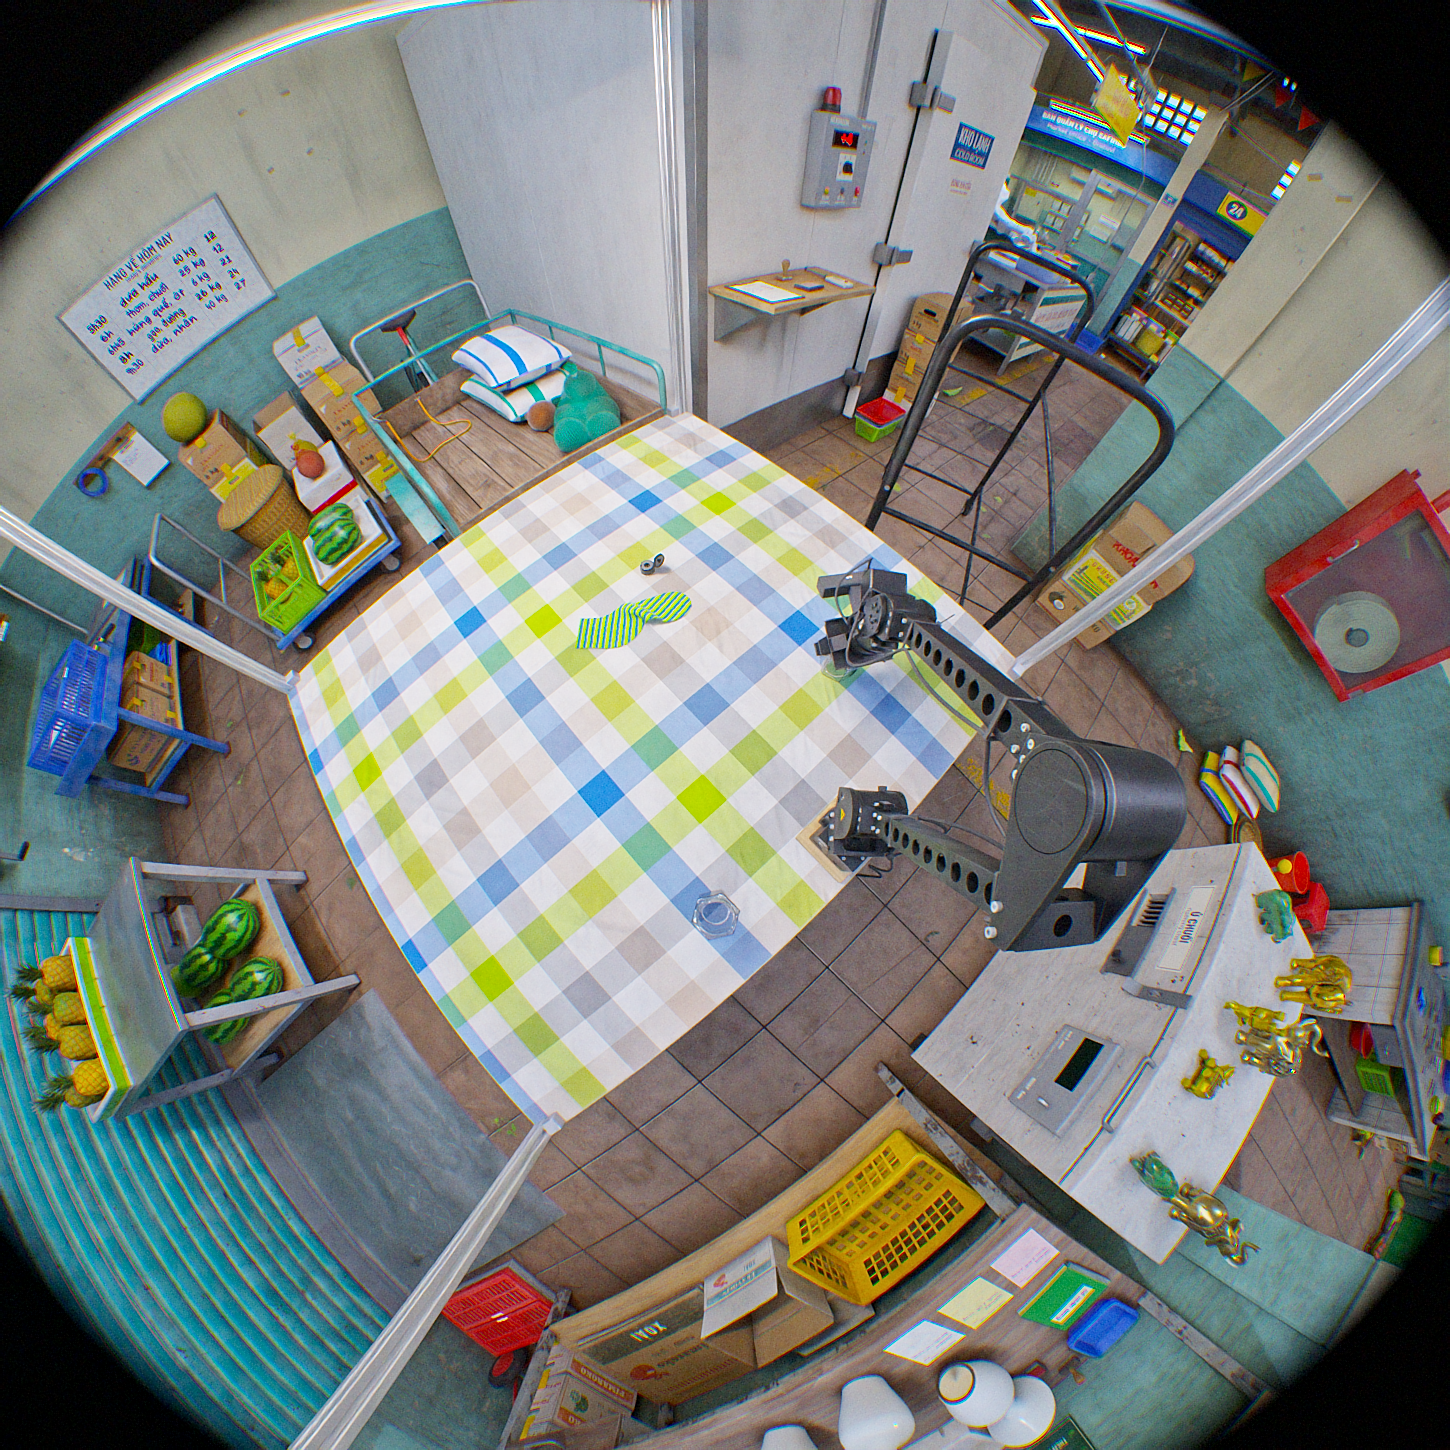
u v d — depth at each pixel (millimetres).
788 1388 278
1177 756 1528
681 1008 637
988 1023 978
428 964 641
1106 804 160
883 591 576
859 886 1377
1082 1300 279
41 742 566
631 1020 628
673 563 906
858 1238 796
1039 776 203
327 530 1405
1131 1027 587
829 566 910
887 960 1297
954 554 1837
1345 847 894
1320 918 983
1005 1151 959
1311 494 591
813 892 700
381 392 1917
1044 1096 611
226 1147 659
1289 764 1099
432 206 1168
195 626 1561
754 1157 1073
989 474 1655
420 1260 771
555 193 907
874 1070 1161
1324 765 927
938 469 2046
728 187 726
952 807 1461
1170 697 1577
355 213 943
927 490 1979
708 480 994
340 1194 825
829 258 1145
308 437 1554
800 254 1072
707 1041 1214
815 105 533
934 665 398
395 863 697
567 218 998
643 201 804
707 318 1141
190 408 943
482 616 864
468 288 1744
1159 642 1484
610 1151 1072
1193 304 2508
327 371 1373
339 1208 794
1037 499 2024
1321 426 156
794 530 942
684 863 714
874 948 1311
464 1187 957
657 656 833
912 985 1267
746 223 867
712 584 889
